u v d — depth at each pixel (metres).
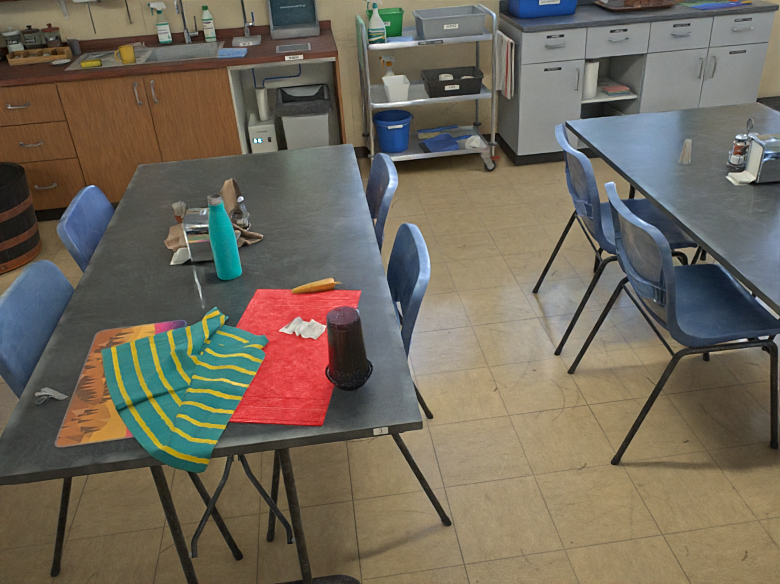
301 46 4.146
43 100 3.901
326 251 2.155
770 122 2.926
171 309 1.913
